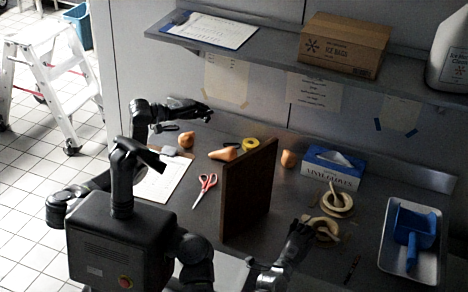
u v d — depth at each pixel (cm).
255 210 176.0
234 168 153.1
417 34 170.2
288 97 203.1
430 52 158.6
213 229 175.4
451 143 187.3
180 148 212.2
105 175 166.5
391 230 179.2
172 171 198.9
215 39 175.8
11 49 313.3
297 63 165.4
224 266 224.3
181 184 193.7
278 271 146.2
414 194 196.3
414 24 168.7
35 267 264.3
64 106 338.5
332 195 189.0
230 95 213.6
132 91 234.7
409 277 162.4
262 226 177.9
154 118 155.3
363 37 158.7
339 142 206.1
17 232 283.3
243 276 219.9
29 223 289.3
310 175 200.6
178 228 141.8
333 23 166.5
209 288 135.0
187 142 208.6
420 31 169.2
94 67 443.6
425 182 197.8
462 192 196.9
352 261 167.1
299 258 149.2
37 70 314.0
